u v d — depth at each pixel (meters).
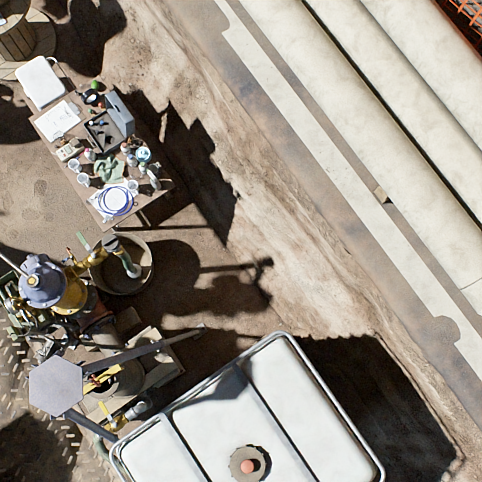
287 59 3.431
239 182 4.389
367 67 3.372
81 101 4.252
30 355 4.636
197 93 4.414
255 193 4.313
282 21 3.360
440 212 3.130
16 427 4.528
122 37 4.754
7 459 4.481
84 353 4.646
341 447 3.181
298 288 4.452
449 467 3.931
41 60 4.335
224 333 4.688
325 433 3.194
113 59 4.871
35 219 4.858
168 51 4.513
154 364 4.164
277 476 3.148
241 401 3.223
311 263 4.197
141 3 4.465
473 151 3.198
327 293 4.186
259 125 3.648
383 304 3.643
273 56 3.703
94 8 4.954
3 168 4.942
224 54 3.701
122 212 4.092
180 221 4.865
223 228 4.763
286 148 3.585
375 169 3.272
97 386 3.241
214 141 4.450
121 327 4.540
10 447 4.499
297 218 4.036
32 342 4.660
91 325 4.371
